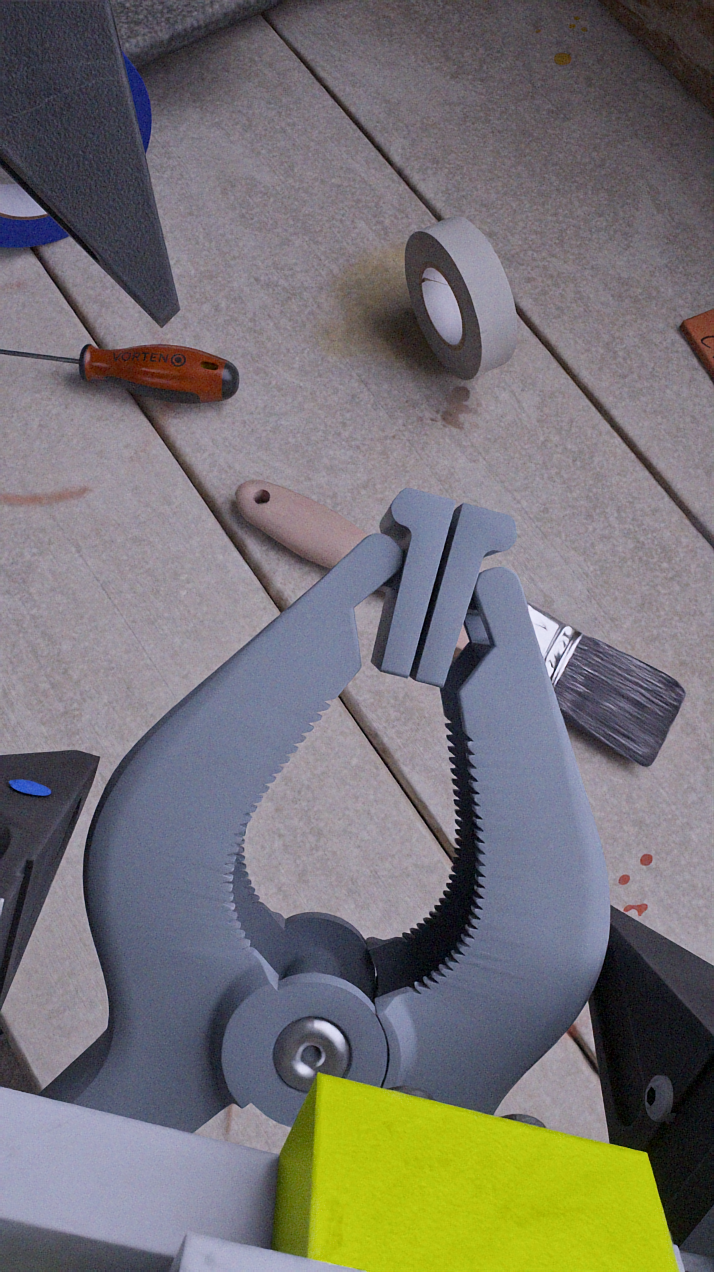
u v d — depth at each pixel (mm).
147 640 453
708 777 440
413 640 144
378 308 516
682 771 441
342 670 145
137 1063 145
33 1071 393
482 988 147
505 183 546
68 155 133
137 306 512
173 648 452
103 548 467
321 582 145
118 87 132
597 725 434
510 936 147
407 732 442
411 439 491
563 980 147
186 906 145
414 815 433
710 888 424
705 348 507
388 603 159
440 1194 70
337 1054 141
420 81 569
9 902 100
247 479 481
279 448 487
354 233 531
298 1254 65
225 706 144
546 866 147
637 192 547
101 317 509
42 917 412
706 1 526
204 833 145
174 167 542
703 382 508
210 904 145
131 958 145
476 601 147
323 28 580
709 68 549
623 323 518
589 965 148
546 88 570
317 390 499
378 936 413
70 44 128
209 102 559
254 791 145
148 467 481
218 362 474
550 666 438
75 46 129
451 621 144
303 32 578
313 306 515
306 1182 69
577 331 515
